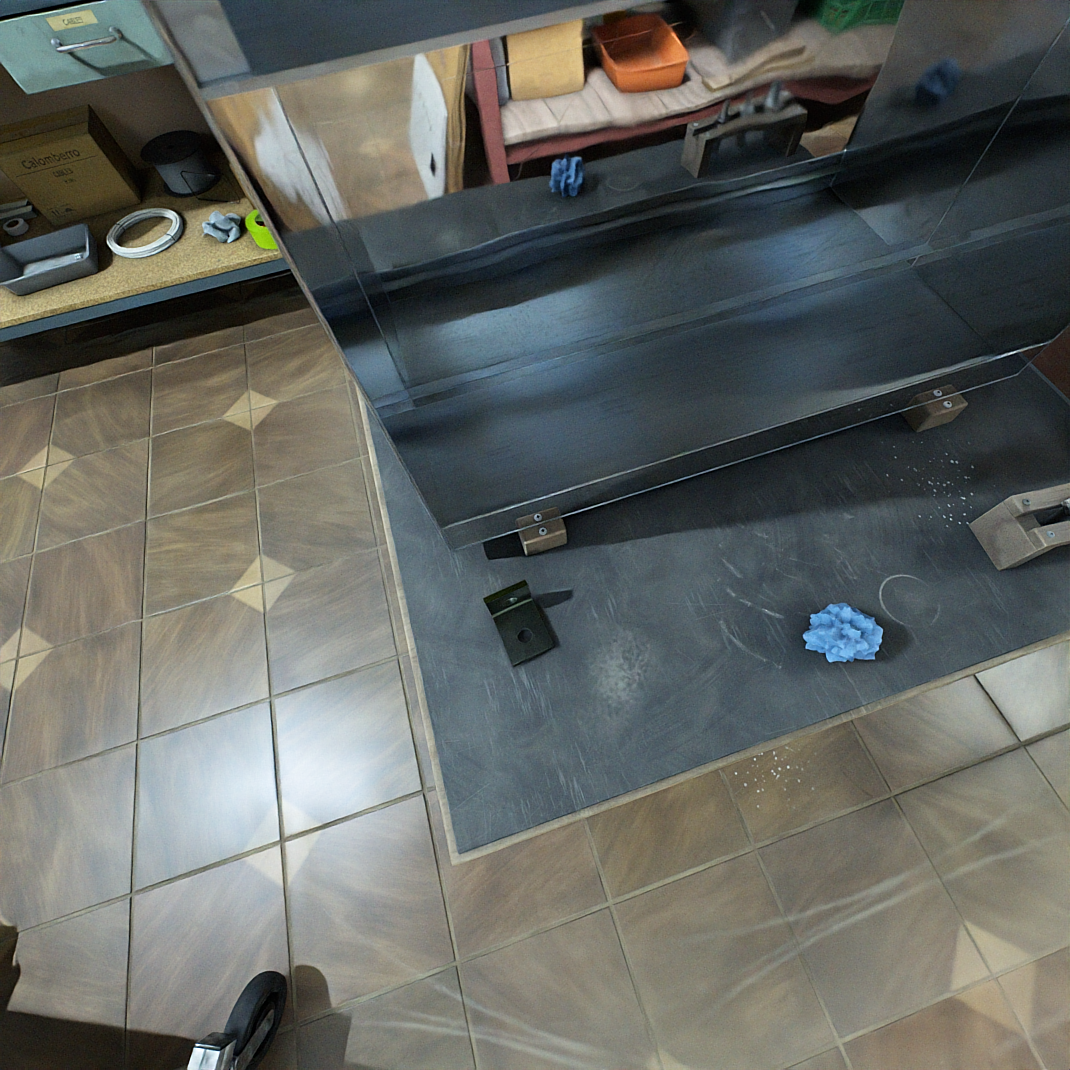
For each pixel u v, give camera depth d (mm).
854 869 930
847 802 977
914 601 467
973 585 471
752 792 993
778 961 878
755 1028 842
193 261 1425
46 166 1419
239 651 1173
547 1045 847
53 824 1034
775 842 955
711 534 507
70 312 1392
